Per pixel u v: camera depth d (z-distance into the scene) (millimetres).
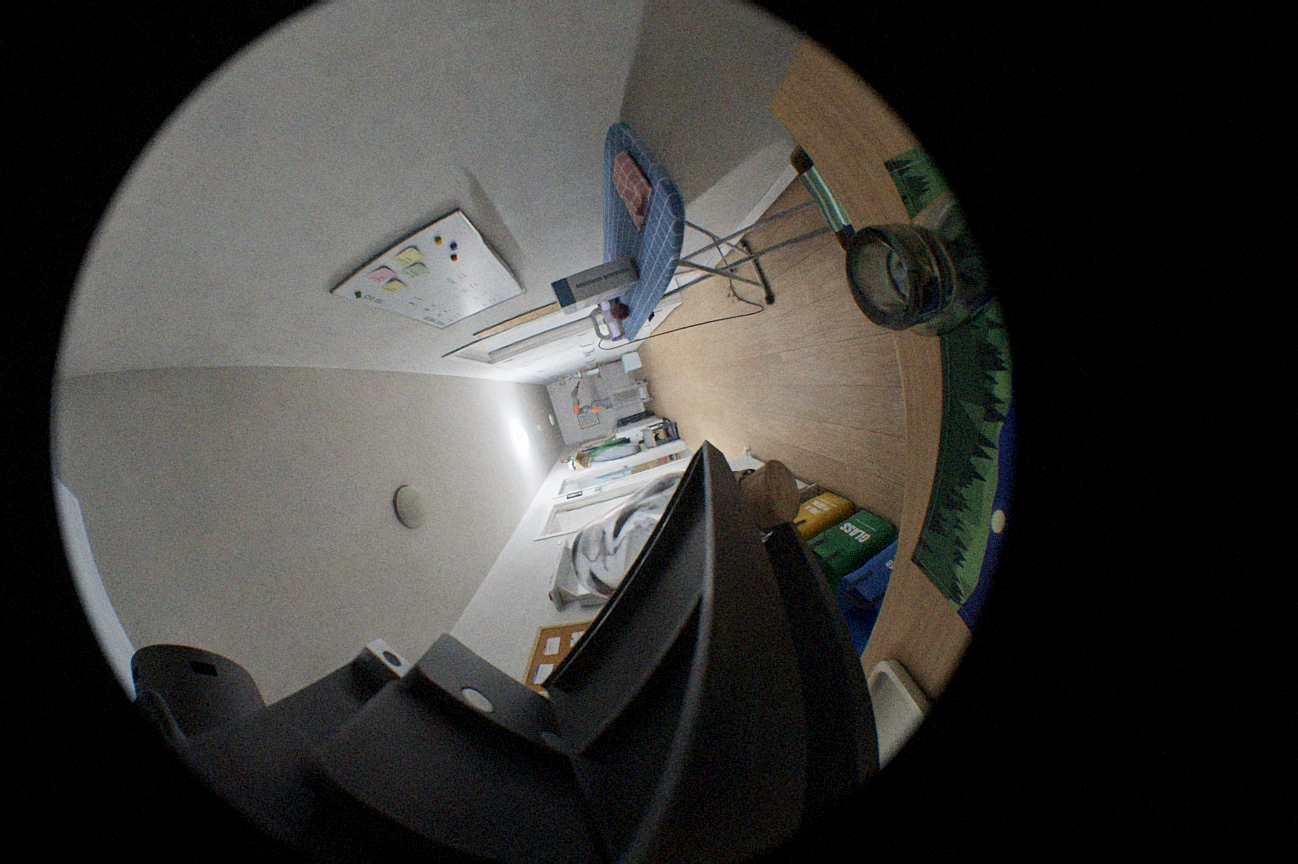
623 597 54
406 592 1446
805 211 622
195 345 526
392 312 1108
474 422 3097
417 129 344
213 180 164
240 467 776
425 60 183
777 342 1279
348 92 186
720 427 2651
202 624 391
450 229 730
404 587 1448
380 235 638
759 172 587
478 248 890
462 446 2690
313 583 935
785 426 1440
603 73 271
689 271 1677
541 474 5021
